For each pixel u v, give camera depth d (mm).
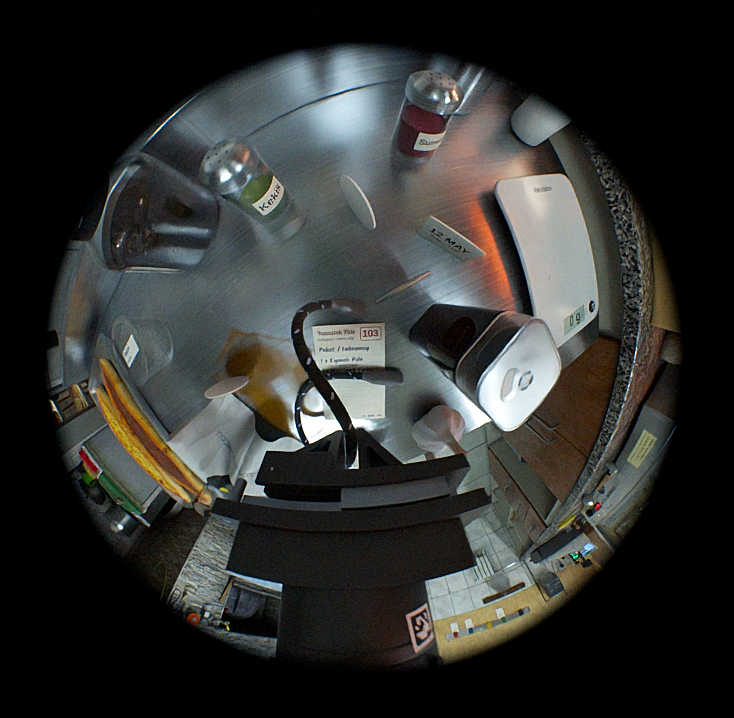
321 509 56
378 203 140
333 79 64
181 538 880
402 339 183
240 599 877
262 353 183
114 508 612
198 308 163
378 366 189
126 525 612
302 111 94
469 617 636
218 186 68
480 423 224
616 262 126
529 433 599
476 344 82
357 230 148
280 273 158
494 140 103
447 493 53
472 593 859
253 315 170
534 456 589
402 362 191
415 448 232
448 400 209
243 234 142
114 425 202
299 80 56
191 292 157
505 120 87
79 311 89
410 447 231
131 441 205
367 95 87
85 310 100
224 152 54
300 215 141
